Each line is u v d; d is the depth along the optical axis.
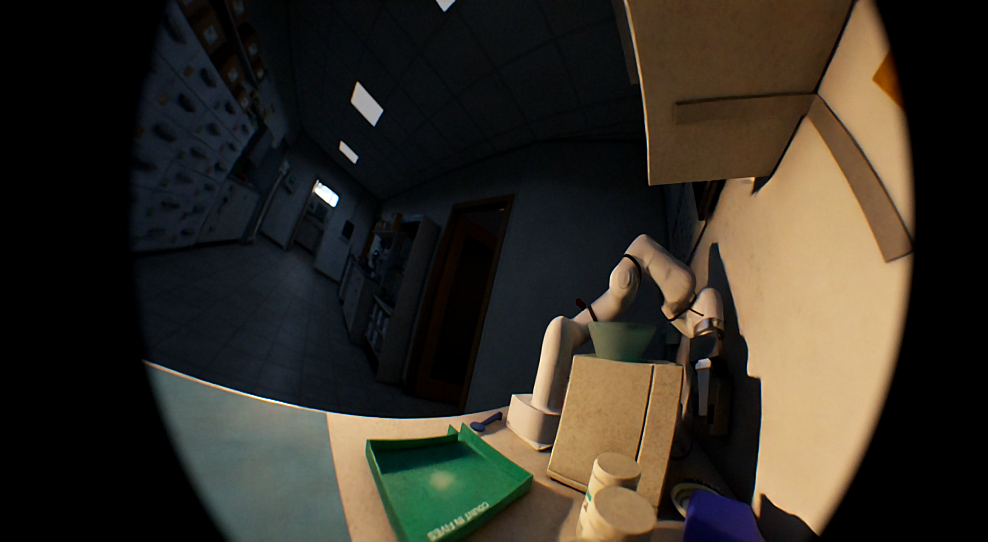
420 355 1.899
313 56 1.453
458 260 2.433
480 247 2.698
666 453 0.145
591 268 1.411
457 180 2.827
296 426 0.087
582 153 1.885
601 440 0.207
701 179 0.220
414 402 1.567
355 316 2.016
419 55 1.536
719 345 0.211
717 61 0.105
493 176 2.351
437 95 1.931
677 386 0.184
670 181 0.252
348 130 2.788
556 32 1.192
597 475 0.133
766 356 0.123
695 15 0.090
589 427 0.227
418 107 2.116
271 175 1.758
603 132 1.789
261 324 0.741
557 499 0.164
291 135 2.669
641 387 0.216
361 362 1.645
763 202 0.167
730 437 0.145
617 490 0.099
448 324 2.199
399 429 0.214
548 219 1.716
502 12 1.150
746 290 0.210
